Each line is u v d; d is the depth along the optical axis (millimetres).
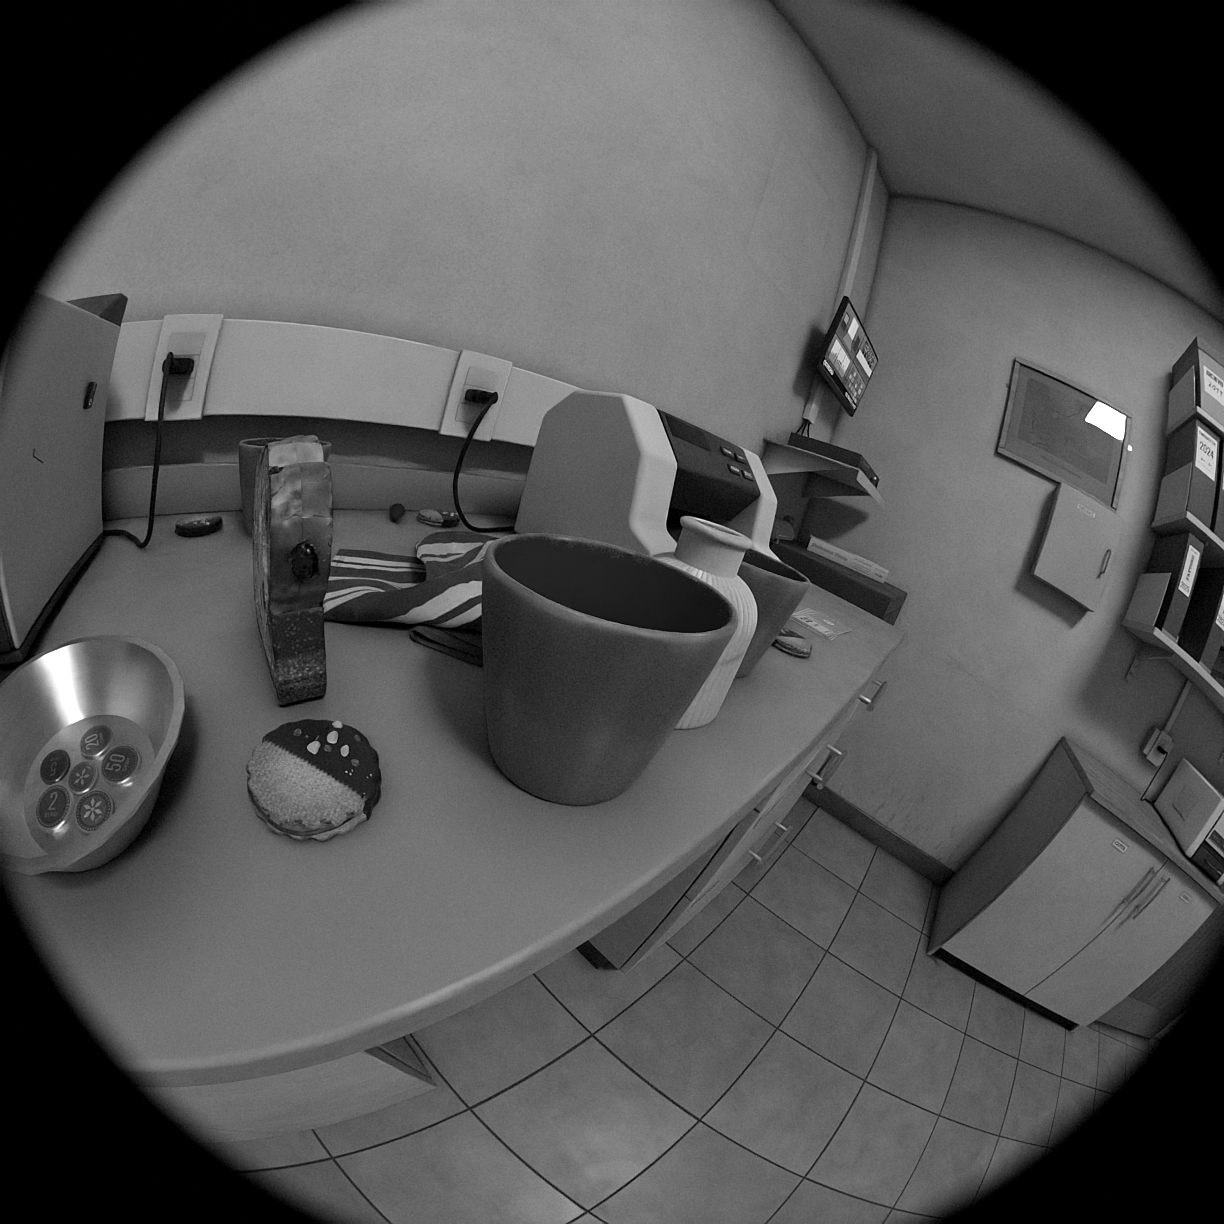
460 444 554
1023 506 963
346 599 233
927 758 1269
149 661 100
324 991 63
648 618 221
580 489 431
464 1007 94
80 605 109
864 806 1443
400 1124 259
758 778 229
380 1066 131
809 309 956
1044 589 941
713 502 493
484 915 113
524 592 128
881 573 1176
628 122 354
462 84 181
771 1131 366
